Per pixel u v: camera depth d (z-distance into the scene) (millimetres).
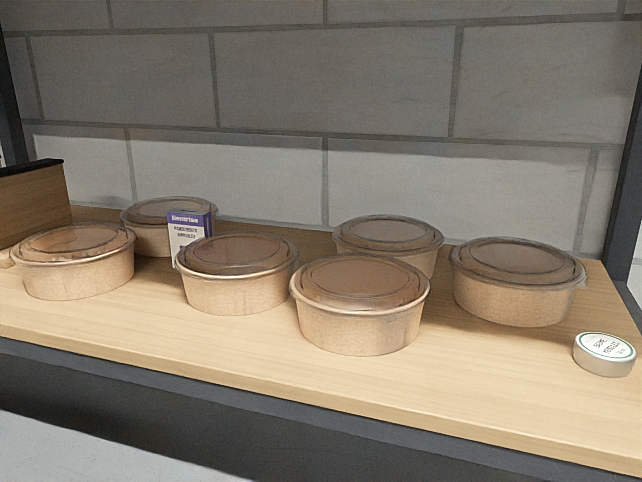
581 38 825
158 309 715
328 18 945
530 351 608
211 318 689
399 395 528
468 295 693
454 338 637
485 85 895
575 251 940
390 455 737
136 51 1103
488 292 662
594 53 826
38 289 737
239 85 1049
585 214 913
